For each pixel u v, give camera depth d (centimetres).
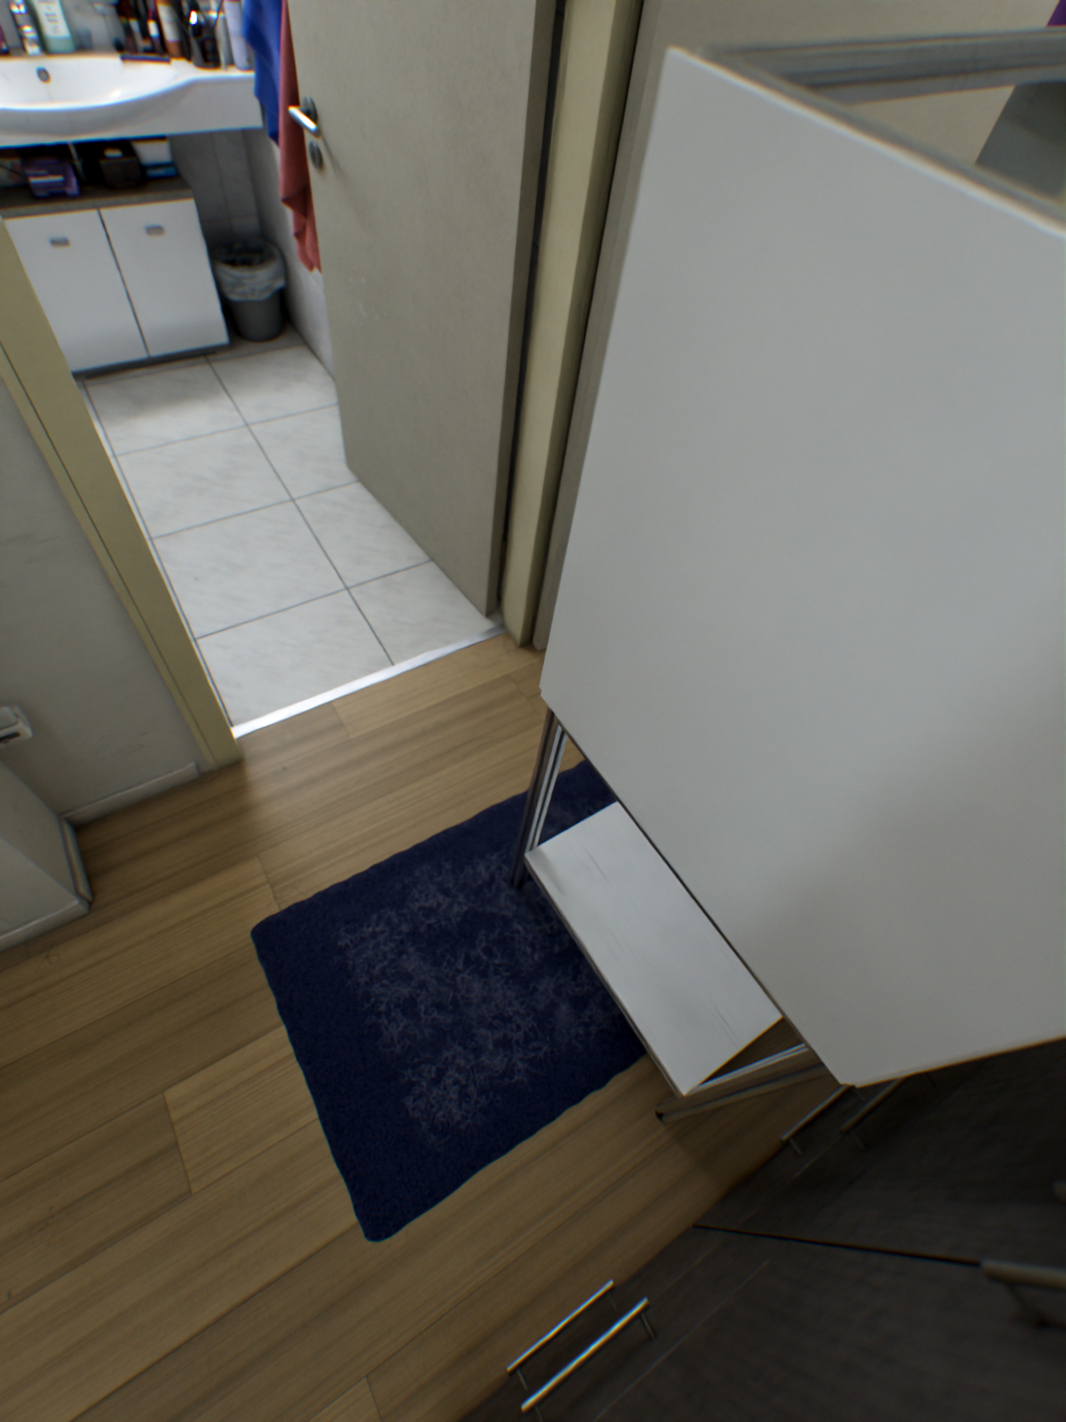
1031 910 46.7
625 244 117.1
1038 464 36.0
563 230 119.8
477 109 119.8
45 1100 130.8
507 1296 120.6
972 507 39.6
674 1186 132.0
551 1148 133.7
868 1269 67.5
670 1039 125.7
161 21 216.3
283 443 250.4
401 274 161.8
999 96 136.3
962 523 40.4
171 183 235.8
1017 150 265.6
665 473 60.0
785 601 54.3
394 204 151.6
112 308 248.6
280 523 226.4
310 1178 127.6
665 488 60.8
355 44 137.8
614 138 107.5
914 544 43.4
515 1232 125.8
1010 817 45.3
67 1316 114.1
